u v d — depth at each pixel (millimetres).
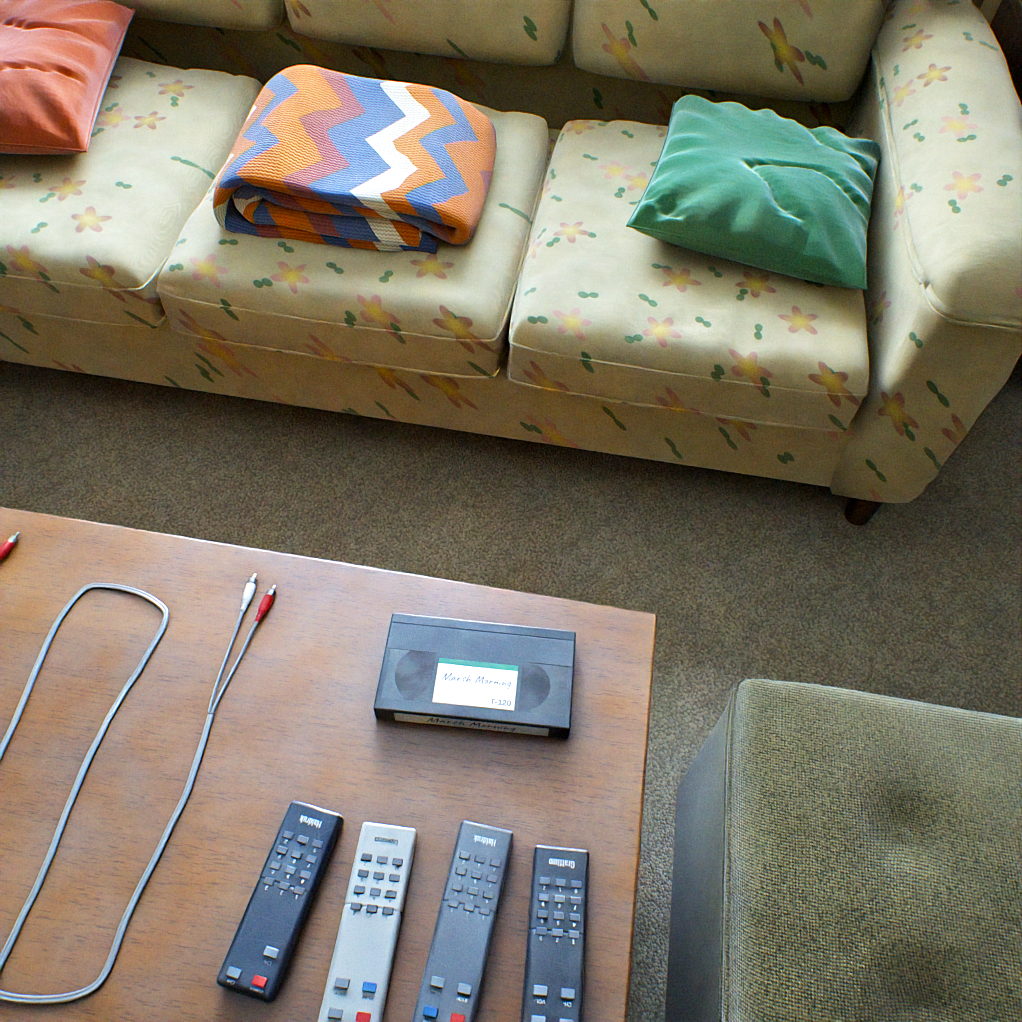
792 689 897
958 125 1181
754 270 1301
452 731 815
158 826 753
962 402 1198
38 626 860
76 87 1352
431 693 810
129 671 836
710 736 1021
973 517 1560
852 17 1423
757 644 1387
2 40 1374
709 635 1394
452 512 1514
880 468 1334
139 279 1282
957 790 828
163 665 842
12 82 1309
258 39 1707
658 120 1709
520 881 740
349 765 792
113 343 1435
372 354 1305
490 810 774
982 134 1152
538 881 721
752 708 883
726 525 1524
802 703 882
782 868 783
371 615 884
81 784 771
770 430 1349
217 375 1458
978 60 1261
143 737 799
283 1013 675
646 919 1141
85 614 870
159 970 688
